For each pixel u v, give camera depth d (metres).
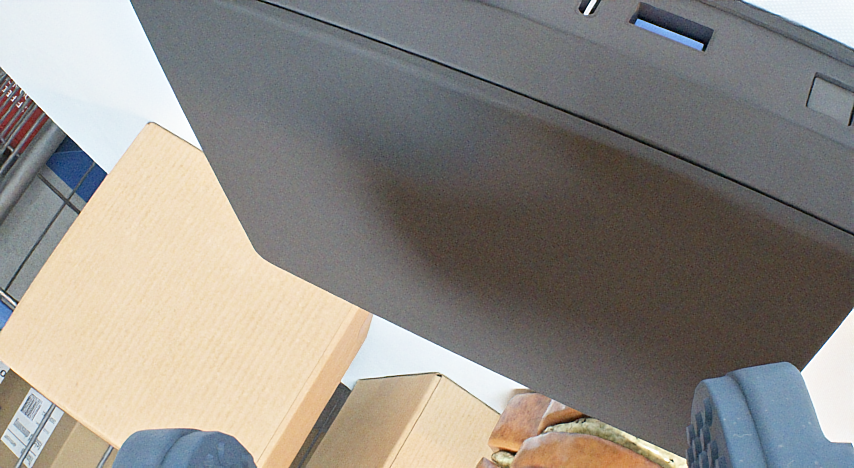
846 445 0.074
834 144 0.115
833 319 0.121
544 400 0.330
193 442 0.093
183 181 0.300
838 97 0.120
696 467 0.097
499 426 0.340
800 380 0.084
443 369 0.381
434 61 0.126
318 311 0.289
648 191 0.120
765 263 0.119
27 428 0.958
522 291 0.170
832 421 0.236
